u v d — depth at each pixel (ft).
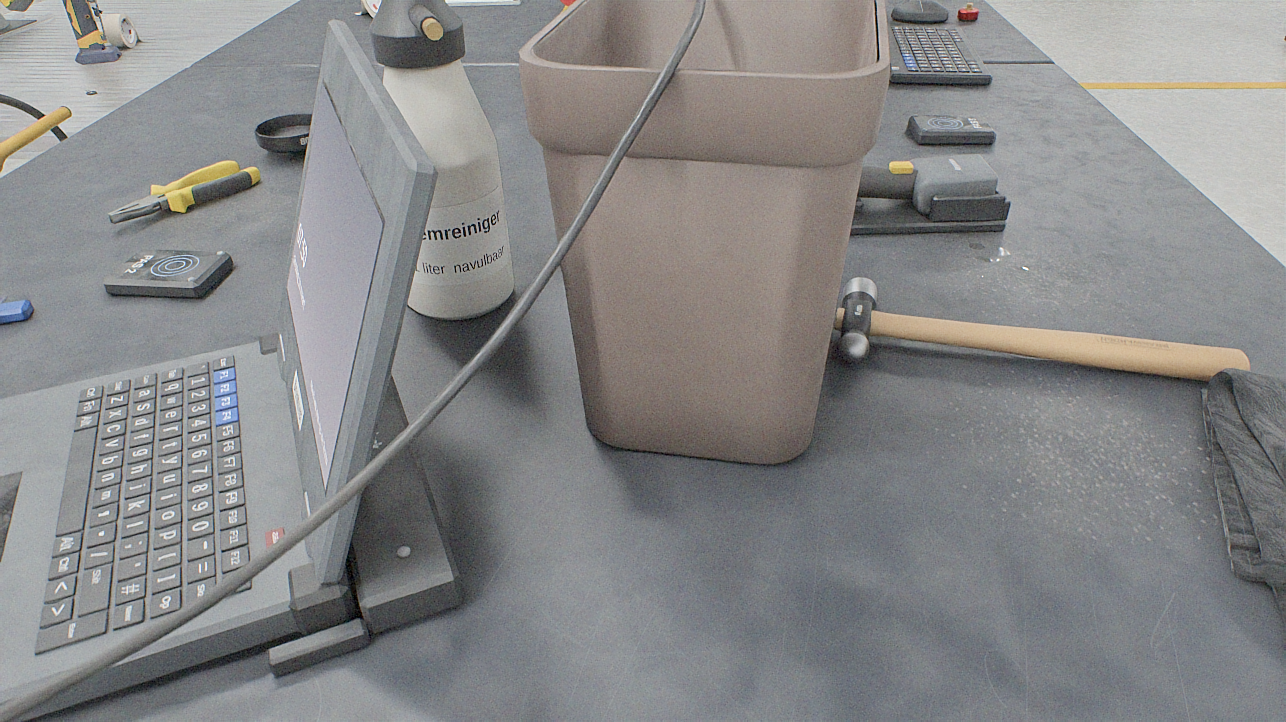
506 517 1.928
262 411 2.103
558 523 1.910
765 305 1.763
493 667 1.609
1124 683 1.555
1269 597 1.705
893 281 2.753
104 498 1.852
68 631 1.566
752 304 1.768
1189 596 1.711
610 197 1.682
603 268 1.787
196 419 2.071
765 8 2.128
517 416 2.225
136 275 2.767
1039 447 2.085
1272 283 2.695
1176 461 2.034
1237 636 1.632
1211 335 2.465
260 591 1.643
